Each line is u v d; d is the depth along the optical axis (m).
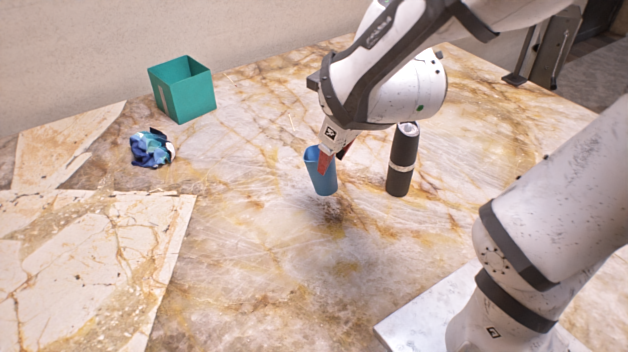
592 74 2.947
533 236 0.411
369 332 0.754
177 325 0.765
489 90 1.363
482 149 1.139
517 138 1.174
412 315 0.760
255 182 1.045
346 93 0.529
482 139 1.171
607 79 2.895
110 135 1.190
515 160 1.104
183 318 0.775
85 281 0.835
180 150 1.139
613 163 0.374
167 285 0.827
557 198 0.409
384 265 0.861
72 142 1.166
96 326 0.764
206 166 1.090
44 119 1.280
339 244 0.901
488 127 1.213
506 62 2.595
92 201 0.998
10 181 1.050
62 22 1.165
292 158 1.113
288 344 0.738
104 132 1.200
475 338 0.632
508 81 1.389
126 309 0.789
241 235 0.920
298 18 1.584
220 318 0.775
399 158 0.925
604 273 0.845
